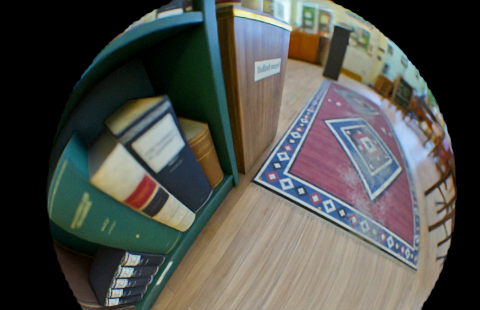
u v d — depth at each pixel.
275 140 0.620
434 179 0.536
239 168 0.501
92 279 0.109
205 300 0.308
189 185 0.263
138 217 0.174
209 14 0.061
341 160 0.558
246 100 0.269
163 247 0.261
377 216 0.413
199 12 0.051
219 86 0.180
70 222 0.052
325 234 0.402
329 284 0.320
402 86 0.759
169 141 0.170
